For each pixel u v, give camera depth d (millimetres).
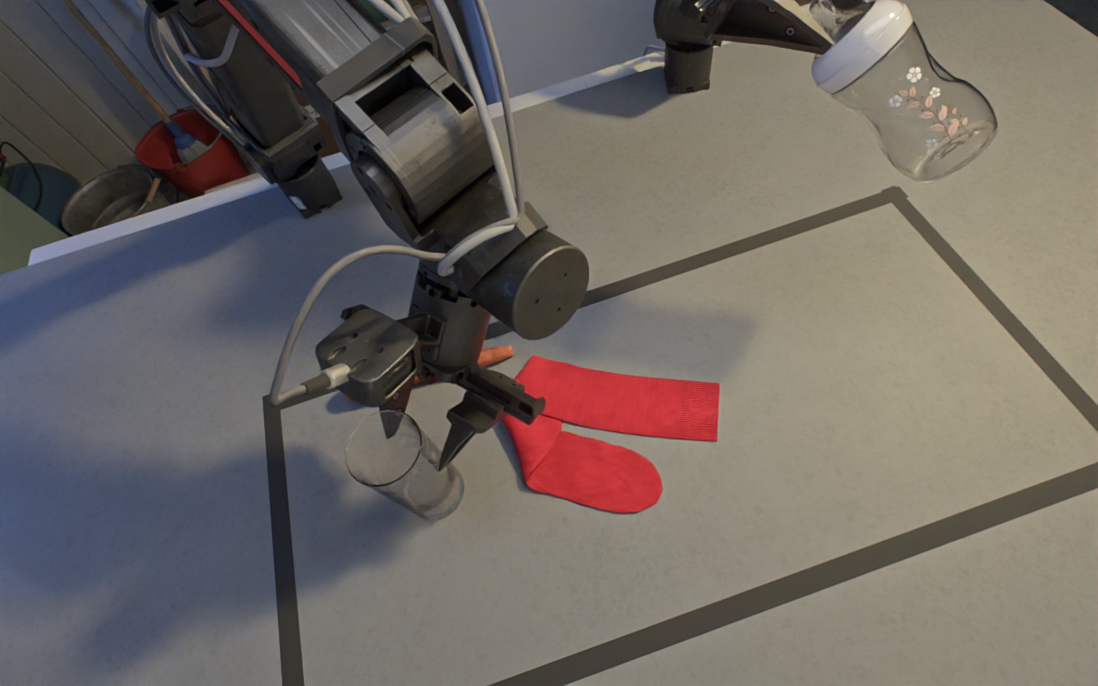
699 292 587
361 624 467
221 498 536
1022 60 699
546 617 453
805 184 642
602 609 451
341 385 327
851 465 484
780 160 664
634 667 429
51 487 564
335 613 473
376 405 327
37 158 1960
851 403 510
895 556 445
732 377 536
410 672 445
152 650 476
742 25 412
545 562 474
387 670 448
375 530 504
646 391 537
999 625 415
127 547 523
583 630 445
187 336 638
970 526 449
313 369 596
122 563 516
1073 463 464
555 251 310
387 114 295
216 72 481
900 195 618
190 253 703
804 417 509
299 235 696
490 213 325
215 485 544
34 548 534
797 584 444
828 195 630
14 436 599
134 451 573
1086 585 421
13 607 508
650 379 543
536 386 547
